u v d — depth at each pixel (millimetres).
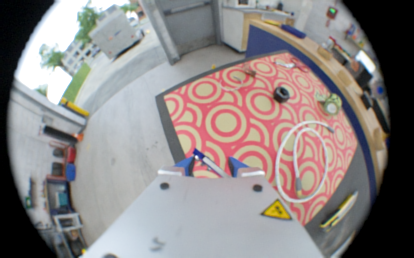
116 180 1170
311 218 92
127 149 1320
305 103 196
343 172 93
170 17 1102
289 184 145
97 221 905
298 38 336
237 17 989
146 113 1481
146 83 1782
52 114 853
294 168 154
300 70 238
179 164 98
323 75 271
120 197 1061
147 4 693
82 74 3868
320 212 87
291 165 159
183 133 232
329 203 84
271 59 275
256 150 189
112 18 1604
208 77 282
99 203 1053
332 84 236
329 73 226
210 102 249
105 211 987
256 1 863
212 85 268
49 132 902
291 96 212
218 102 245
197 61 1730
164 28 1169
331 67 213
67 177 1239
